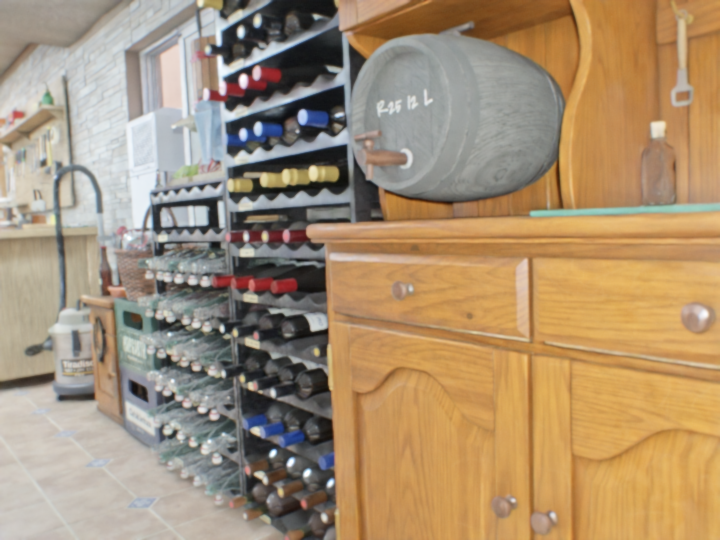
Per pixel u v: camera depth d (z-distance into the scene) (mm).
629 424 790
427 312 1054
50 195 4417
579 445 849
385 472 1180
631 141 1048
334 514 1421
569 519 871
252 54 1641
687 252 737
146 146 2985
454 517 1049
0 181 5668
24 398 3248
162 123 2919
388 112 1120
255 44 1758
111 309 2694
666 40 1073
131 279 2438
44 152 4271
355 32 1285
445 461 1055
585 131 957
